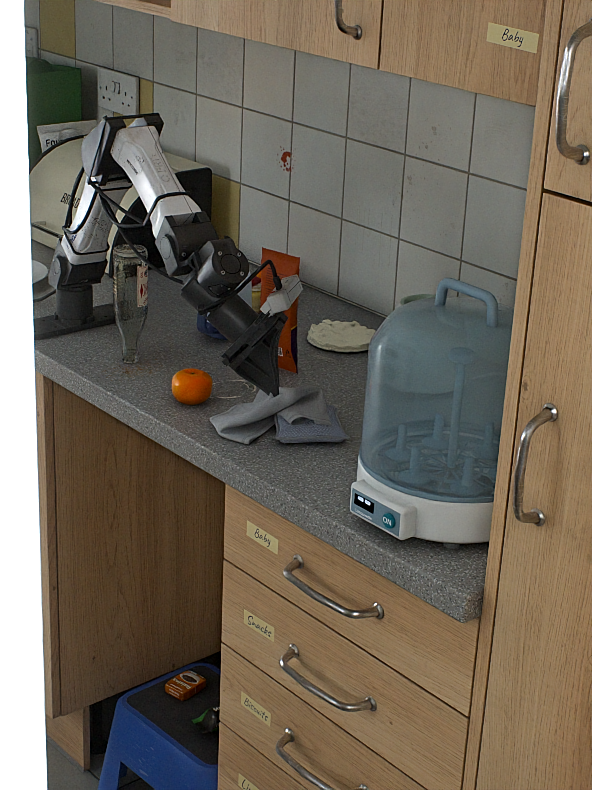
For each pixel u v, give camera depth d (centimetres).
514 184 226.5
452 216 238.5
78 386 225.8
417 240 246.1
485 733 173.9
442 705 179.0
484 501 174.5
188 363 231.8
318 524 185.5
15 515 17.8
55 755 281.3
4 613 18.2
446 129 235.2
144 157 210.0
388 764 190.3
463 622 168.3
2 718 18.7
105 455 254.6
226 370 229.7
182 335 243.7
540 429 155.9
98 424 251.3
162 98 294.5
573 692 160.9
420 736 183.8
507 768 172.3
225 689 217.7
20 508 17.8
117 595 267.5
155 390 220.6
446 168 237.1
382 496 177.8
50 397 242.7
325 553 190.7
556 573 158.8
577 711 161.1
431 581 170.8
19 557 18.0
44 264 276.7
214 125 283.0
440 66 190.0
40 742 19.3
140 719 256.9
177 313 253.9
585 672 158.8
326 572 191.5
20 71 15.9
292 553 196.5
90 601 263.5
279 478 193.9
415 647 180.6
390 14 195.0
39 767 19.4
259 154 274.1
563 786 165.5
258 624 206.8
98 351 235.0
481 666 171.8
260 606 205.4
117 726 261.0
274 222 275.2
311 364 233.8
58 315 244.0
